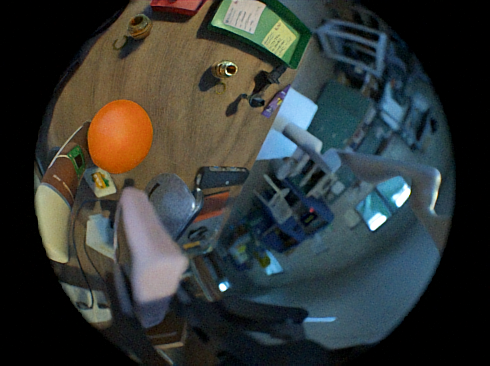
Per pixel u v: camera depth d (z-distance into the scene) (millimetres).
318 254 2153
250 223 2406
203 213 437
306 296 1662
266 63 169
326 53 654
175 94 143
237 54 135
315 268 2193
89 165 97
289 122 562
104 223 165
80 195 94
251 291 4209
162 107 145
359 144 1274
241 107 229
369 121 854
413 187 78
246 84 192
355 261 1403
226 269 5081
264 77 186
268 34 112
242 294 4238
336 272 1705
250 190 2299
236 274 5025
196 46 97
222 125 239
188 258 899
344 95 975
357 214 1481
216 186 337
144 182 217
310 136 490
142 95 110
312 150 473
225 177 330
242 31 98
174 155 224
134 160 100
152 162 201
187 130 204
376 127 1027
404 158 684
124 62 51
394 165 137
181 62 108
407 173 95
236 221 3239
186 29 64
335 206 1859
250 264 4591
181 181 217
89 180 105
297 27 99
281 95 230
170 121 172
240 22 81
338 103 1086
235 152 319
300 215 2496
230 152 310
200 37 86
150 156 190
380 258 850
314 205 1838
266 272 3808
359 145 1278
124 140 75
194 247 610
